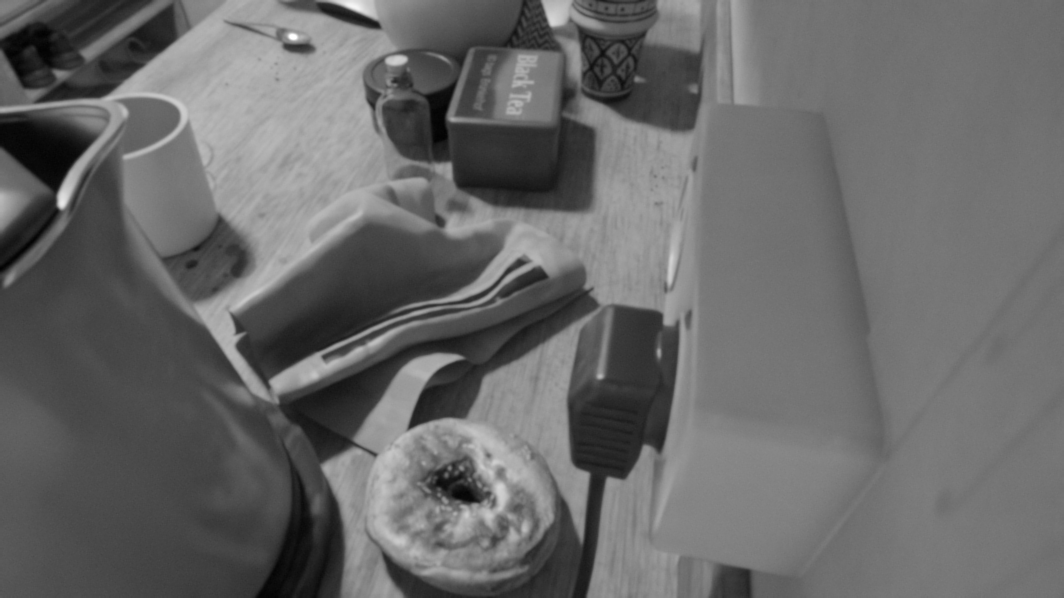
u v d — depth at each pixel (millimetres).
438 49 610
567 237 501
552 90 530
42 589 206
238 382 285
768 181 204
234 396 272
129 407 207
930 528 121
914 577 124
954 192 131
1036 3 112
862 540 149
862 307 167
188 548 242
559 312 447
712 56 550
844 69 216
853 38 211
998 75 121
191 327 247
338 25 754
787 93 297
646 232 506
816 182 204
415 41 608
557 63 562
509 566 295
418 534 304
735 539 177
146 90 649
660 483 185
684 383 165
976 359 114
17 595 203
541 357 420
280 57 697
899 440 138
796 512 162
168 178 442
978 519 107
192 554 245
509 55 571
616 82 622
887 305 154
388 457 333
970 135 128
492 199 533
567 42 728
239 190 539
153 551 229
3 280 165
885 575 135
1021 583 94
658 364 179
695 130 245
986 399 109
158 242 467
